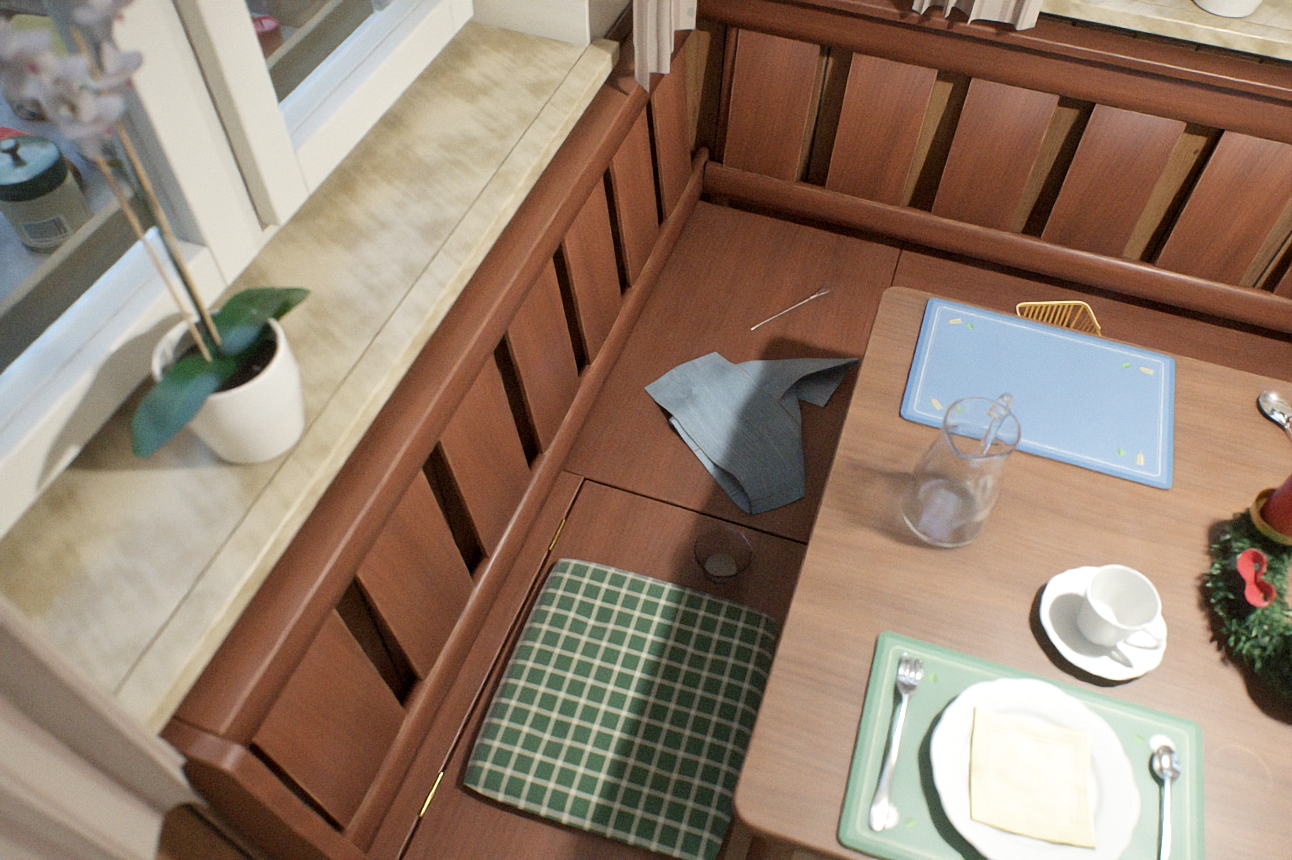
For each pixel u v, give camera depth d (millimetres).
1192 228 1751
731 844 1699
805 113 1835
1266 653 1093
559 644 1402
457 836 1269
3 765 573
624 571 1496
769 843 1161
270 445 928
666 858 1261
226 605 856
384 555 1112
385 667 1326
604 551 1539
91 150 660
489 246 1183
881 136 1817
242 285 1096
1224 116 1602
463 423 1230
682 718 1341
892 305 1474
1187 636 1151
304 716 1024
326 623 1029
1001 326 1447
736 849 1694
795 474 1625
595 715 1339
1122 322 1895
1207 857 997
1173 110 1620
